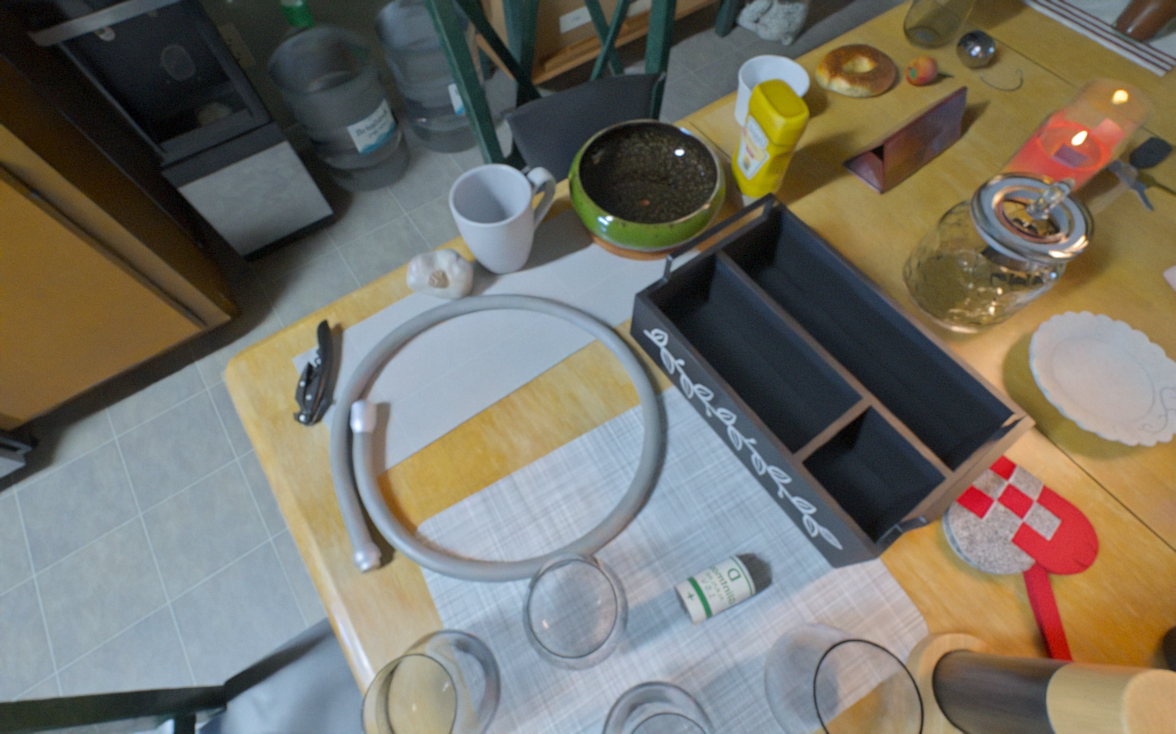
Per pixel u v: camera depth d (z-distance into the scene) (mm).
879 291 523
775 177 608
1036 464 528
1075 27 834
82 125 1181
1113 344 570
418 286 580
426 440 538
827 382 503
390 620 467
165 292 1205
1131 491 516
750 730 430
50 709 500
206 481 1284
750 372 565
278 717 684
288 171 1412
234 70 1171
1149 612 469
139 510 1254
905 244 649
